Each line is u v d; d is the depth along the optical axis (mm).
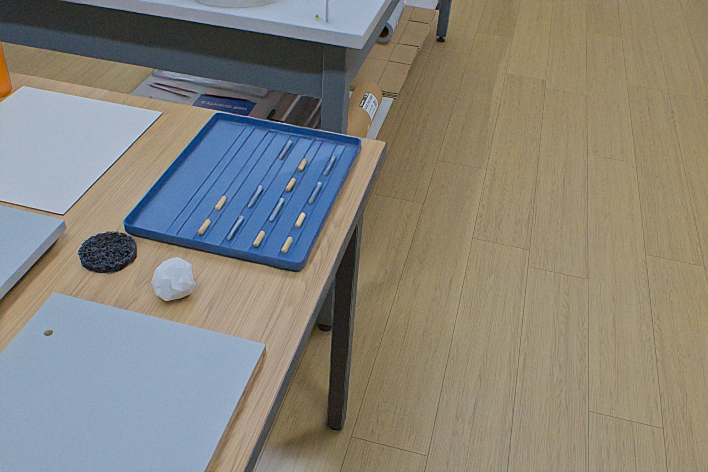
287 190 1078
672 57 3536
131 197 1052
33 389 752
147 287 906
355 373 1831
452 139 2776
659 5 4114
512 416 1754
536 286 2135
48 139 1156
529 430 1724
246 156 1152
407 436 1690
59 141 1154
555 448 1687
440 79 3177
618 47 3589
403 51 2833
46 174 1080
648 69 3404
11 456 688
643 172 2674
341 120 1497
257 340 847
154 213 1021
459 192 2496
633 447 1702
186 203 1041
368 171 1144
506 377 1850
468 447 1676
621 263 2244
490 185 2542
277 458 1622
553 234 2340
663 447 1707
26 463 683
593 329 2007
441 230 2320
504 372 1863
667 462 1674
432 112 2935
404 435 1691
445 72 3236
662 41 3690
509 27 3702
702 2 4206
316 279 937
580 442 1705
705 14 4049
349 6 1430
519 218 2398
